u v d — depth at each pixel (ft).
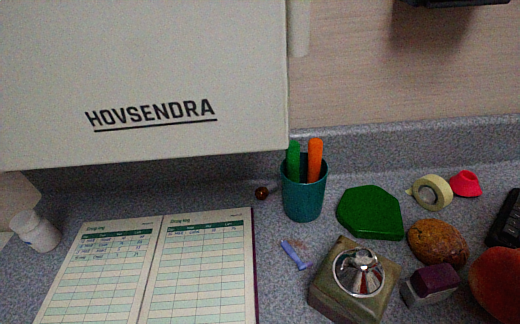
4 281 1.223
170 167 1.500
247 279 1.100
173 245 1.261
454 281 0.849
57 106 0.420
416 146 1.394
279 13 0.330
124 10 0.325
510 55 1.119
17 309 1.112
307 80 1.219
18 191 1.762
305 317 0.996
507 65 1.151
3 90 0.399
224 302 1.036
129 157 0.498
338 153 1.429
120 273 1.172
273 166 1.495
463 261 1.035
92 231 1.370
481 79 1.201
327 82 1.225
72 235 1.406
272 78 0.391
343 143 1.382
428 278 0.863
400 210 1.320
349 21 1.041
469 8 0.995
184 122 0.443
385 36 1.079
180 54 0.366
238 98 0.414
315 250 1.207
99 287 1.128
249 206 1.445
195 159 1.459
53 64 0.372
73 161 0.505
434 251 1.056
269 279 1.126
